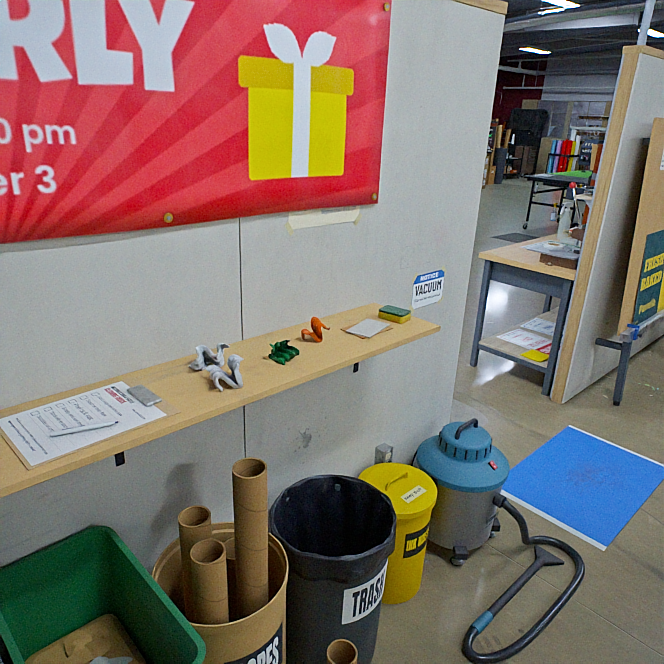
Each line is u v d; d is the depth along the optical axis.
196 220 1.392
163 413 1.215
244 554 1.410
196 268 1.448
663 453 3.240
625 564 2.411
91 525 1.462
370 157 1.749
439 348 2.413
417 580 2.179
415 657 1.957
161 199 1.310
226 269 1.515
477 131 2.127
